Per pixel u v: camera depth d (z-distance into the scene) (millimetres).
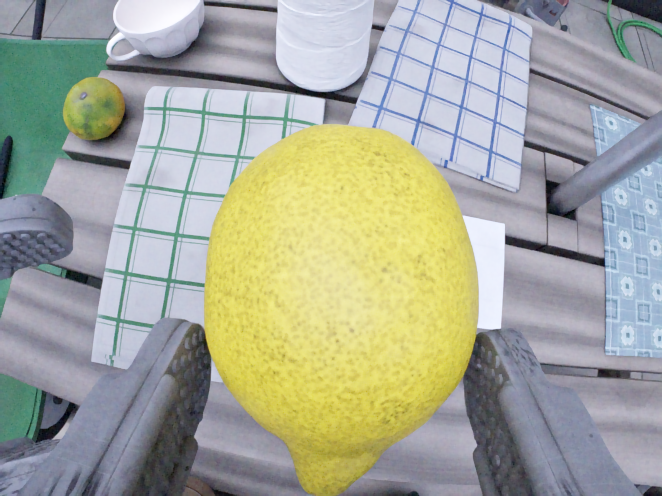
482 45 498
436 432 350
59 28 1353
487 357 85
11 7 1379
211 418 339
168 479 69
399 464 339
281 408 72
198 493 508
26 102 742
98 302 360
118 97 388
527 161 451
